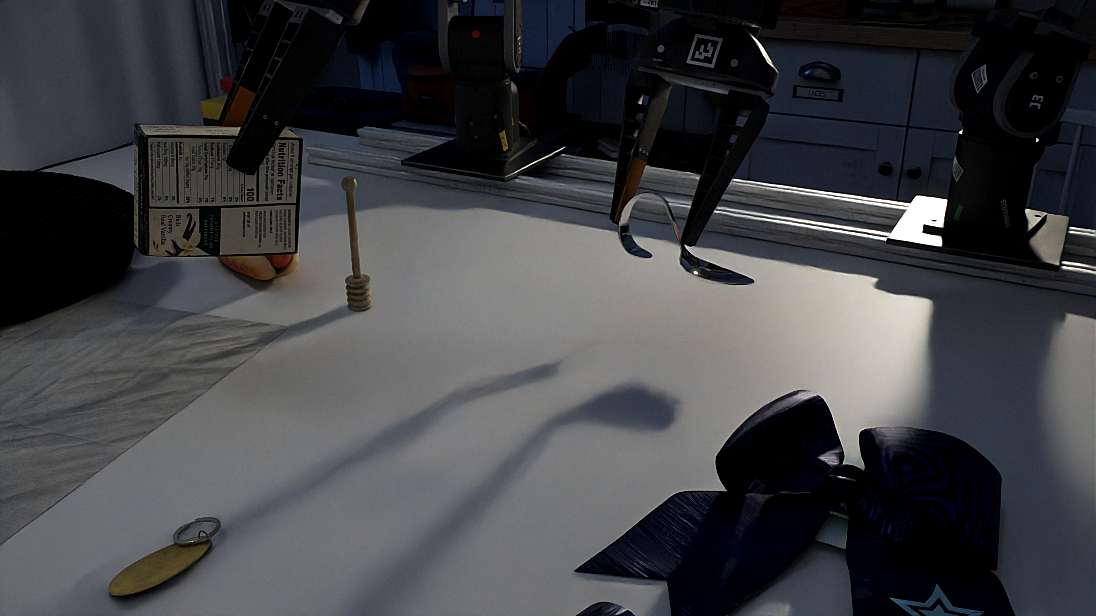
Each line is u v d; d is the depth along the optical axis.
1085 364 0.698
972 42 0.848
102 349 0.731
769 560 0.498
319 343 0.739
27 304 0.767
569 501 0.553
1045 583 0.488
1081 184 1.992
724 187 0.744
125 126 1.269
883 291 0.819
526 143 1.139
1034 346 0.724
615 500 0.554
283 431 0.624
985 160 0.831
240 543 0.522
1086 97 1.929
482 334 0.750
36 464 0.591
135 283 0.848
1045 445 0.602
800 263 0.877
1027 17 0.823
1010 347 0.723
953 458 0.518
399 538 0.524
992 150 0.826
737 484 0.558
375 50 3.245
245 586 0.491
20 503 0.555
